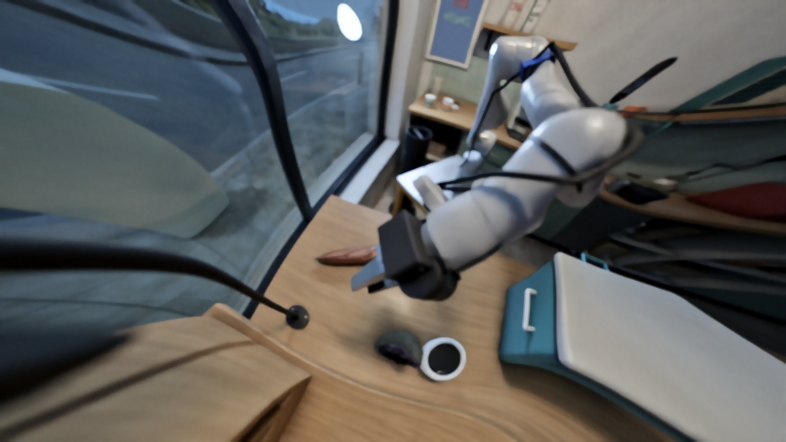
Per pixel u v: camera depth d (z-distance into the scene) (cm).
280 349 26.6
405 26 98.5
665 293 36.1
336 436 21.4
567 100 15.8
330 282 51.1
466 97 160.9
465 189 22.2
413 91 165.9
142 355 17.1
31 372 5.4
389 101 149.8
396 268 17.4
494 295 56.1
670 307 34.0
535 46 25.2
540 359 29.9
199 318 25.0
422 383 38.2
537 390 38.5
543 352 29.3
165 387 14.4
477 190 18.0
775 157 128.0
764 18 97.6
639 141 10.6
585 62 106.4
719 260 145.4
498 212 16.0
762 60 104.4
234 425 12.5
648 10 95.0
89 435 12.2
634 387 23.8
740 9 95.9
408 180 91.9
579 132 11.5
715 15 96.3
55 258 10.5
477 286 57.3
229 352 19.4
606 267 39.3
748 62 104.5
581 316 29.0
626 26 97.4
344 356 39.8
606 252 167.5
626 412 40.4
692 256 141.3
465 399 36.0
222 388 14.7
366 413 23.2
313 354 38.2
